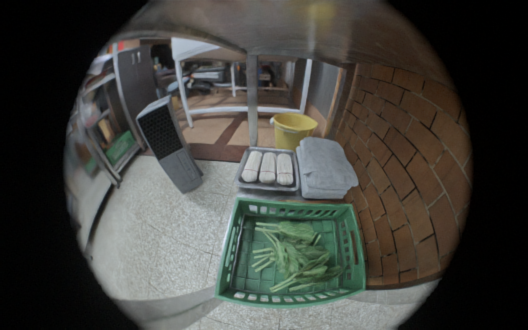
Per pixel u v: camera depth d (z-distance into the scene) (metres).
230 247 0.225
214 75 2.202
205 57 0.908
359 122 0.328
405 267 0.068
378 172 0.241
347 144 0.416
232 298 0.125
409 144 0.133
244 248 0.272
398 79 0.115
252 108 0.436
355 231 0.220
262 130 1.105
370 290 0.095
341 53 0.150
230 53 0.957
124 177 0.586
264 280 0.209
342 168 0.336
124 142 0.601
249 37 0.137
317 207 0.275
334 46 0.124
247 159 0.517
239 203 0.282
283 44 0.183
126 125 0.624
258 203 0.281
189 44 0.485
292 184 0.434
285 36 0.129
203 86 2.348
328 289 0.182
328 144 0.433
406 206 0.130
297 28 0.088
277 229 0.280
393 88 0.144
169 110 0.306
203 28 0.067
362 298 0.098
